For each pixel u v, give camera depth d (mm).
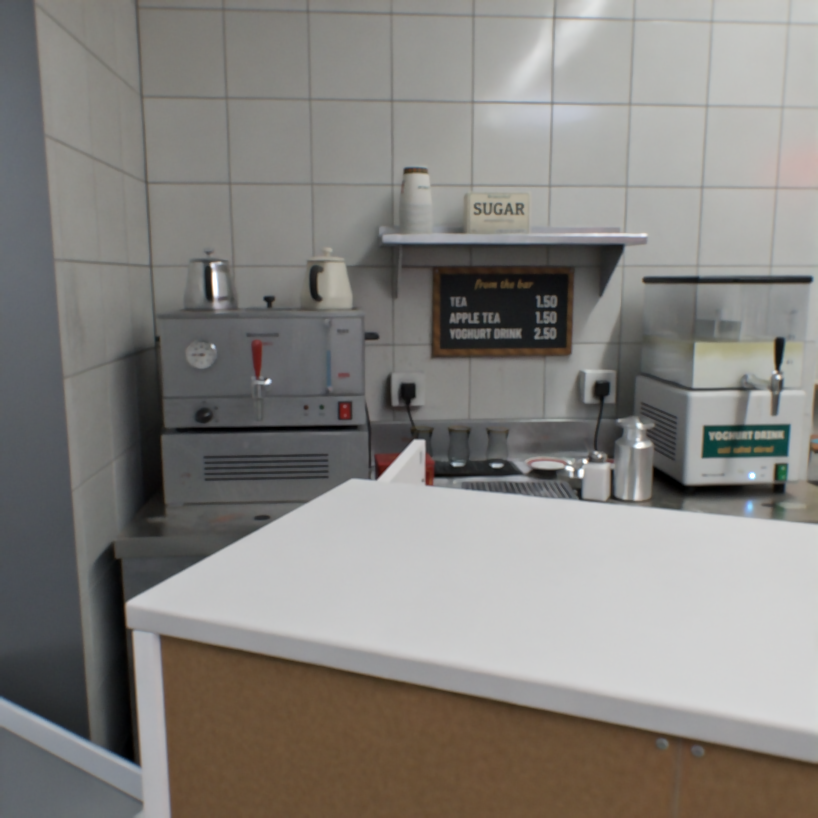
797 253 2053
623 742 472
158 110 1870
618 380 2073
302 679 551
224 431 1647
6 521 1351
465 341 2009
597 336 2046
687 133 1979
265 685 564
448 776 520
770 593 605
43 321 1301
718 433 1703
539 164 1962
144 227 1871
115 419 1619
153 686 593
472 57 1909
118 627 1619
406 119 1919
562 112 1946
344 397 1640
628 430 1652
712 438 1704
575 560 677
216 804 599
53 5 1309
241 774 585
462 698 507
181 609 578
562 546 713
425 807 531
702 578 636
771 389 1581
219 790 595
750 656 504
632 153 1976
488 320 2005
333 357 1624
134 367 1771
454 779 519
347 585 623
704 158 1993
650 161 1983
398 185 1945
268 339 1608
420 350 2016
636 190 1992
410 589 614
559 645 520
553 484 1666
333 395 1640
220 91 1874
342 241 1955
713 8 1933
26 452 1334
